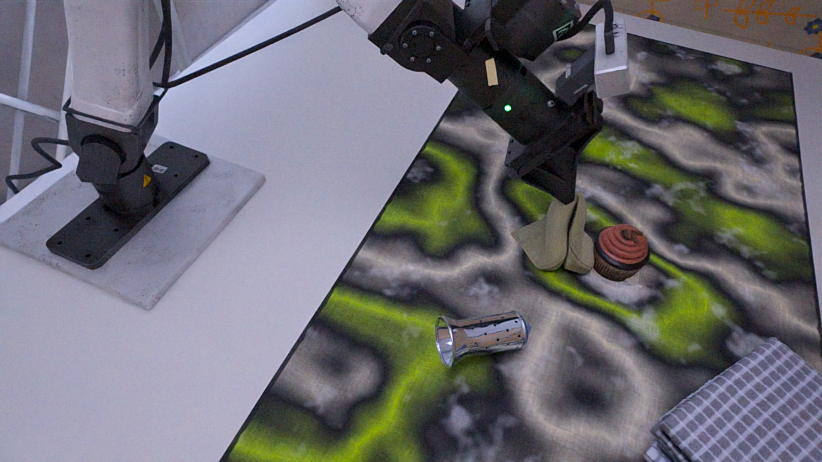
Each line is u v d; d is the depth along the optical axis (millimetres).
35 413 468
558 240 569
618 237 571
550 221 577
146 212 595
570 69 457
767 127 814
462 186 688
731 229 667
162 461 448
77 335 518
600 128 458
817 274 628
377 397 494
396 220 641
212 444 459
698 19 992
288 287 569
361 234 625
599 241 589
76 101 467
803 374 465
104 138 499
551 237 574
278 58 859
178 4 2042
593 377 521
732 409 443
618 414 498
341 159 709
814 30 933
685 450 427
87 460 445
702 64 925
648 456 455
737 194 710
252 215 634
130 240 581
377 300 564
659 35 987
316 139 733
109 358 505
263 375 502
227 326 534
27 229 582
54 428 460
